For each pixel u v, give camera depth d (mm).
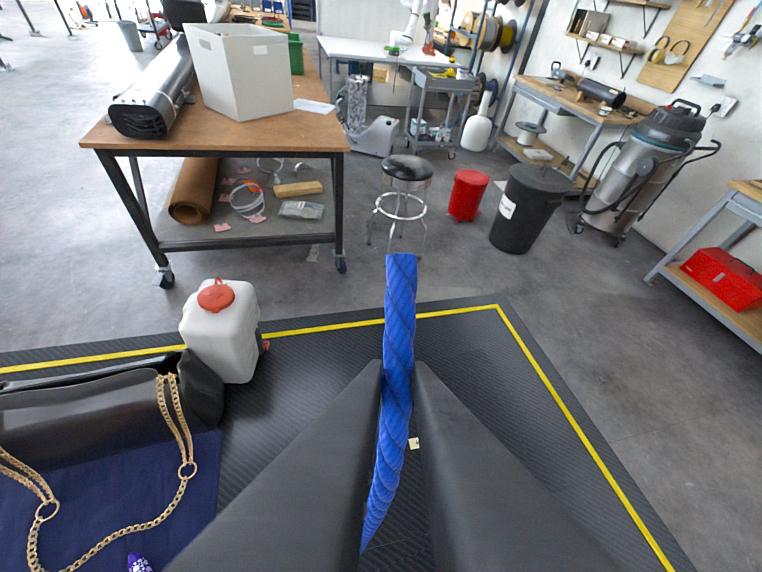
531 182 2337
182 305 1985
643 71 3101
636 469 1604
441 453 52
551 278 2615
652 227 3201
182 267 2213
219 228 2025
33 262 2087
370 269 2430
